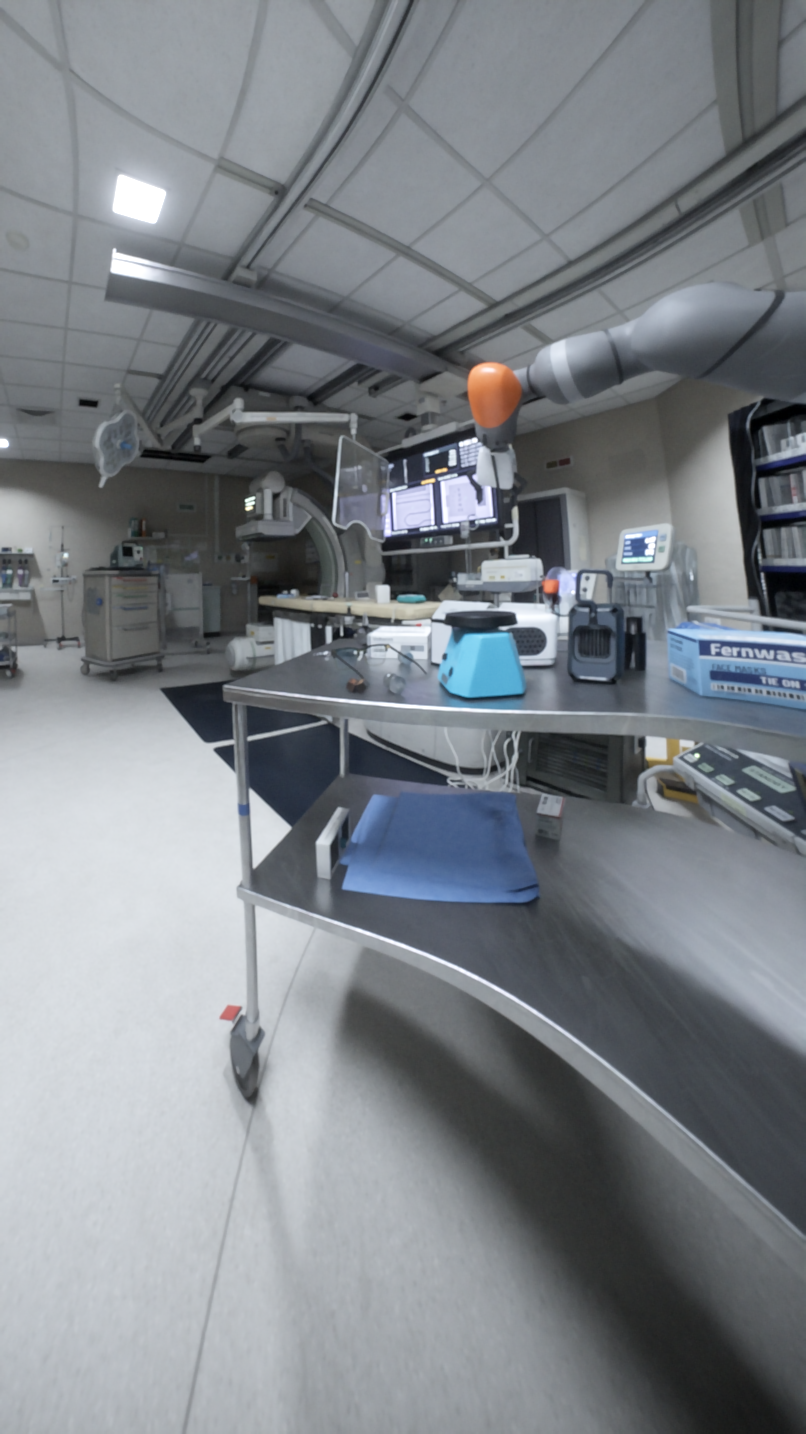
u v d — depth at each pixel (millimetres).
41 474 6357
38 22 1232
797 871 741
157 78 1310
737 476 2281
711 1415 597
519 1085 729
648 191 1753
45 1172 681
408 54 1269
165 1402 571
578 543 4528
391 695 659
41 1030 812
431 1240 621
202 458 6824
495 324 2891
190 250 2188
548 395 807
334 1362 575
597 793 1422
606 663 599
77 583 6562
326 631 2861
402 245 2151
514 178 1666
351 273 2453
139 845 1413
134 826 1543
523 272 2300
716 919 628
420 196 1793
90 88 1336
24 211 1774
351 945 961
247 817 734
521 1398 576
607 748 1501
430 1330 588
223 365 3714
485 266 2285
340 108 1386
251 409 4210
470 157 1577
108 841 1420
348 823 880
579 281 2303
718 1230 677
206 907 1106
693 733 427
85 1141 693
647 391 3849
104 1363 588
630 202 1792
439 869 743
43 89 1352
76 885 1167
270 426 4263
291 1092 707
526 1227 638
